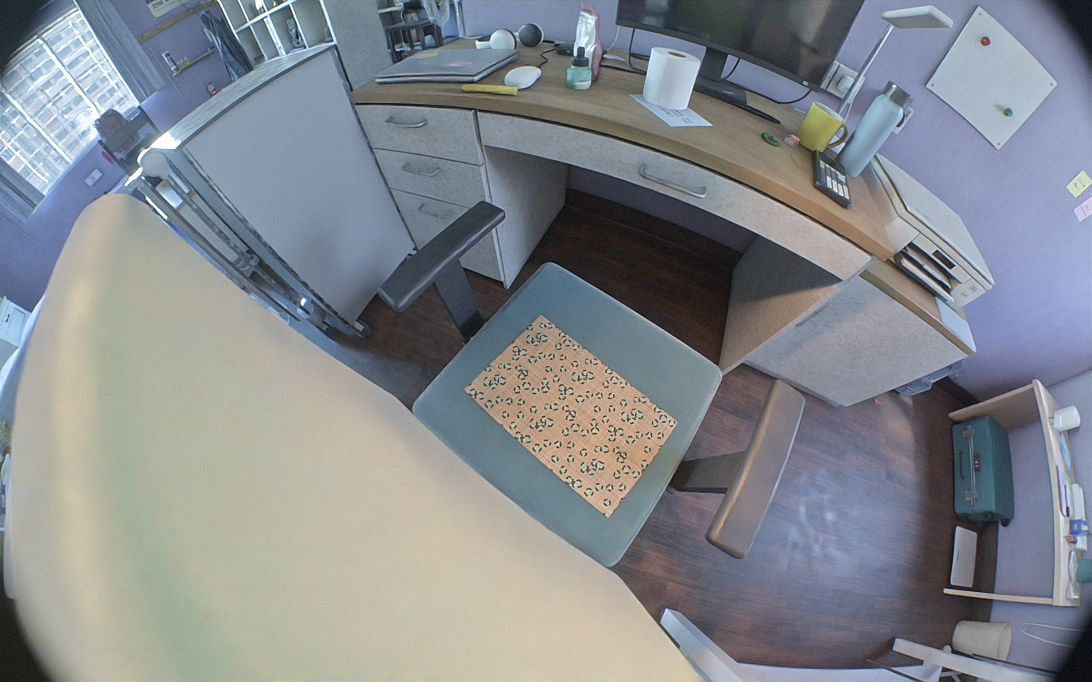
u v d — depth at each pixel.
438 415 0.504
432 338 1.074
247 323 0.122
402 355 1.042
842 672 0.364
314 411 0.120
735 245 1.159
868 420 0.930
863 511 0.764
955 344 0.440
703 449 0.911
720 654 0.409
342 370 0.248
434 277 0.420
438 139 0.630
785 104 0.615
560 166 1.130
